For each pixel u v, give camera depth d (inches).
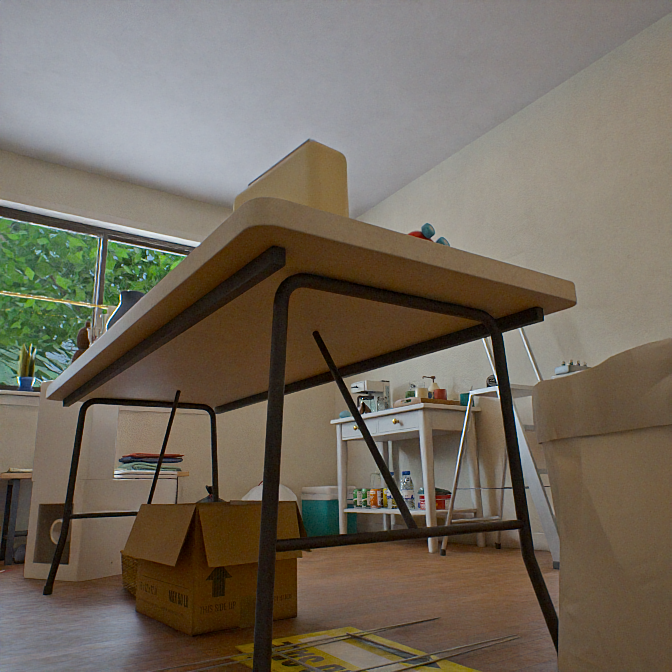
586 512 22.32
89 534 92.84
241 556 57.23
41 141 139.69
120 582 88.19
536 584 43.66
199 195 167.34
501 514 118.96
